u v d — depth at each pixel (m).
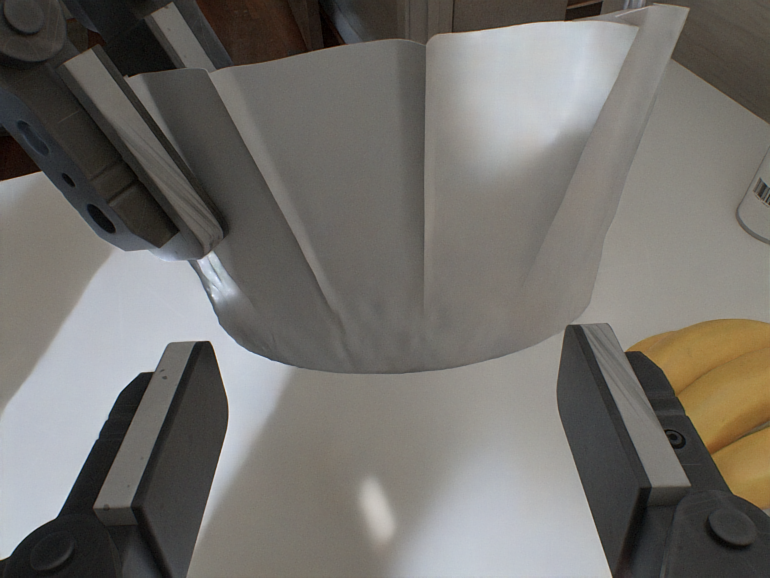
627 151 0.124
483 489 0.370
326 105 0.095
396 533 0.355
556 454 0.384
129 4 0.101
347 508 0.366
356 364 0.129
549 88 0.100
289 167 0.102
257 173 0.105
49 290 0.498
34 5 0.085
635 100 0.120
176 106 0.106
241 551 0.352
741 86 0.712
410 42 0.087
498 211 0.110
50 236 0.543
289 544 0.353
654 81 0.118
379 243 0.110
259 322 0.134
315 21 2.262
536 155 0.107
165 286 0.496
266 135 0.100
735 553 0.070
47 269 0.515
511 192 0.108
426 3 1.720
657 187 0.553
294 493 0.374
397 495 0.370
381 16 1.995
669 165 0.573
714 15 0.722
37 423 0.415
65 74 0.092
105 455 0.093
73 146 0.094
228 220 0.117
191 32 0.104
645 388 0.099
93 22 0.110
